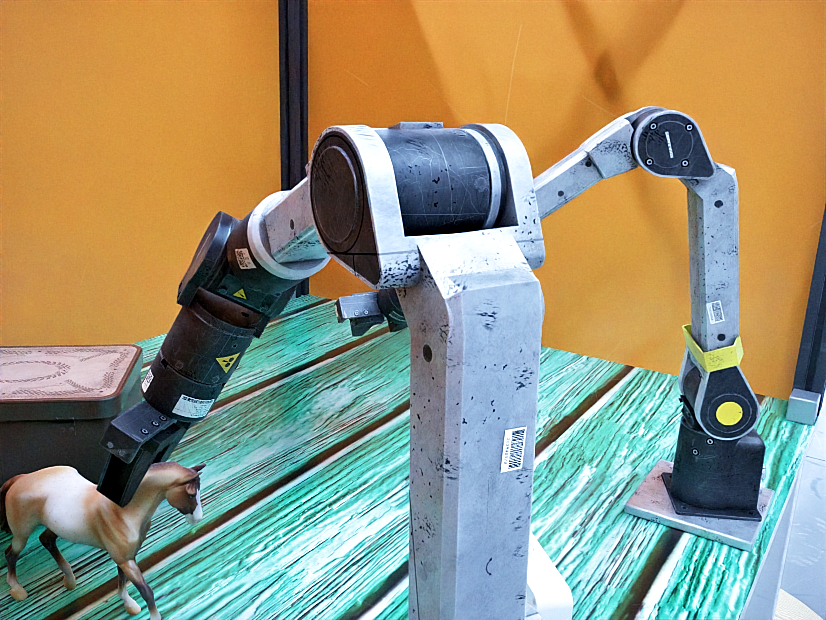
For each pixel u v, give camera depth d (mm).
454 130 394
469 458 361
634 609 748
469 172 379
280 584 766
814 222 1160
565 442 1073
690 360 914
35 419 893
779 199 1178
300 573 783
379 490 938
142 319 1387
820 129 1130
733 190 802
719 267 824
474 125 407
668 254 1281
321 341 1421
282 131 1587
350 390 1216
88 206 1257
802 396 1157
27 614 714
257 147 1547
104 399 900
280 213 494
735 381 837
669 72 1218
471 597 382
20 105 1136
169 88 1347
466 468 362
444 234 364
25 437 902
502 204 392
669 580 792
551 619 644
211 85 1423
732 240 815
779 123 1155
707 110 1202
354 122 1541
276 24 1531
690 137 771
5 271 1162
